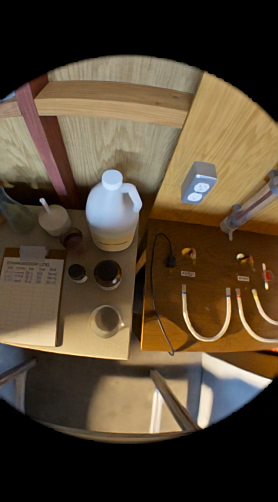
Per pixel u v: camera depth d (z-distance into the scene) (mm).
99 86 299
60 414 1055
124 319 537
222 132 303
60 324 517
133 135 439
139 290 1406
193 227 654
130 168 555
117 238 482
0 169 582
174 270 592
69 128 427
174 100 299
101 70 288
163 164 526
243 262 618
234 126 286
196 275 592
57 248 596
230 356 1091
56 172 473
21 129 427
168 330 526
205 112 272
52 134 390
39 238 602
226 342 524
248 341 529
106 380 1170
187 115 288
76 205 697
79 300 545
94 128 425
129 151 491
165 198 528
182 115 296
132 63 271
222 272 603
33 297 532
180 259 607
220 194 482
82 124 415
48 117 352
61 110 301
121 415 1091
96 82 305
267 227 624
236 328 541
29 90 254
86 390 1135
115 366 1208
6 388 1072
